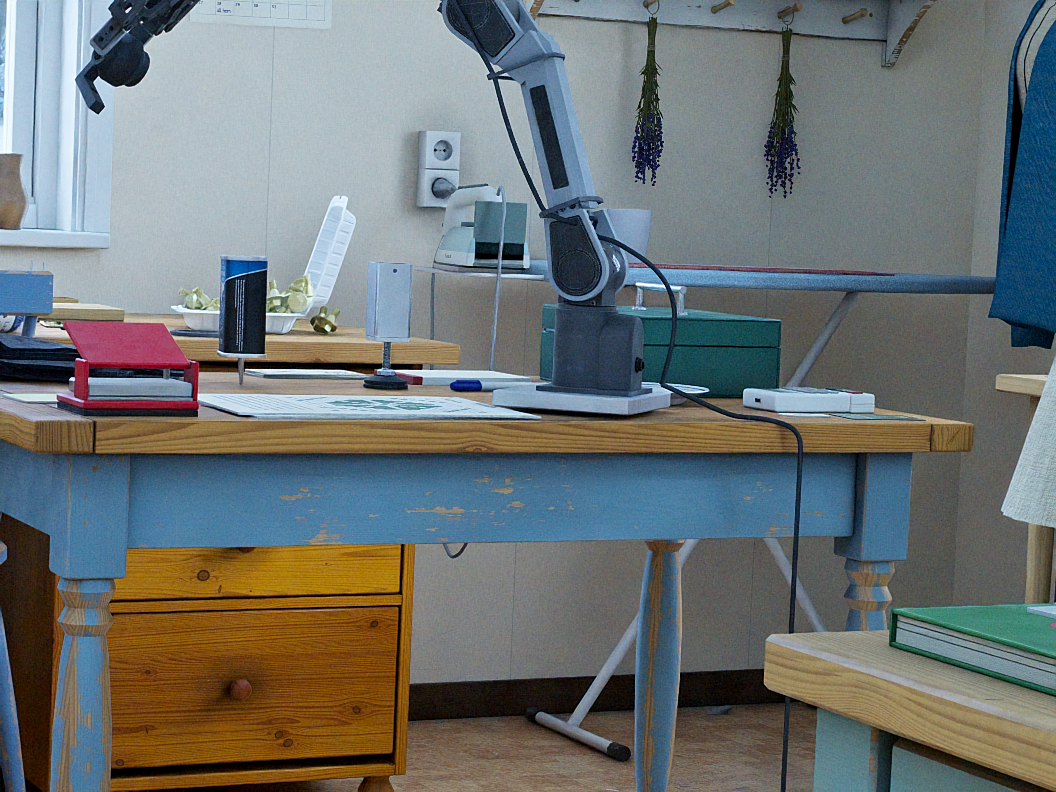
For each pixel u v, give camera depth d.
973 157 5.527
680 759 4.821
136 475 2.464
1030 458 1.659
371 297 2.918
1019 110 4.917
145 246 4.770
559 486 2.656
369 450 2.497
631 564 5.255
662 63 5.193
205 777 4.163
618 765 4.746
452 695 5.094
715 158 5.261
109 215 4.726
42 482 2.558
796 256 5.361
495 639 5.139
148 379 2.491
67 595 2.445
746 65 5.274
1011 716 1.164
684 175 5.234
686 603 5.317
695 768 4.750
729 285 4.795
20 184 4.626
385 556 4.265
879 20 5.377
